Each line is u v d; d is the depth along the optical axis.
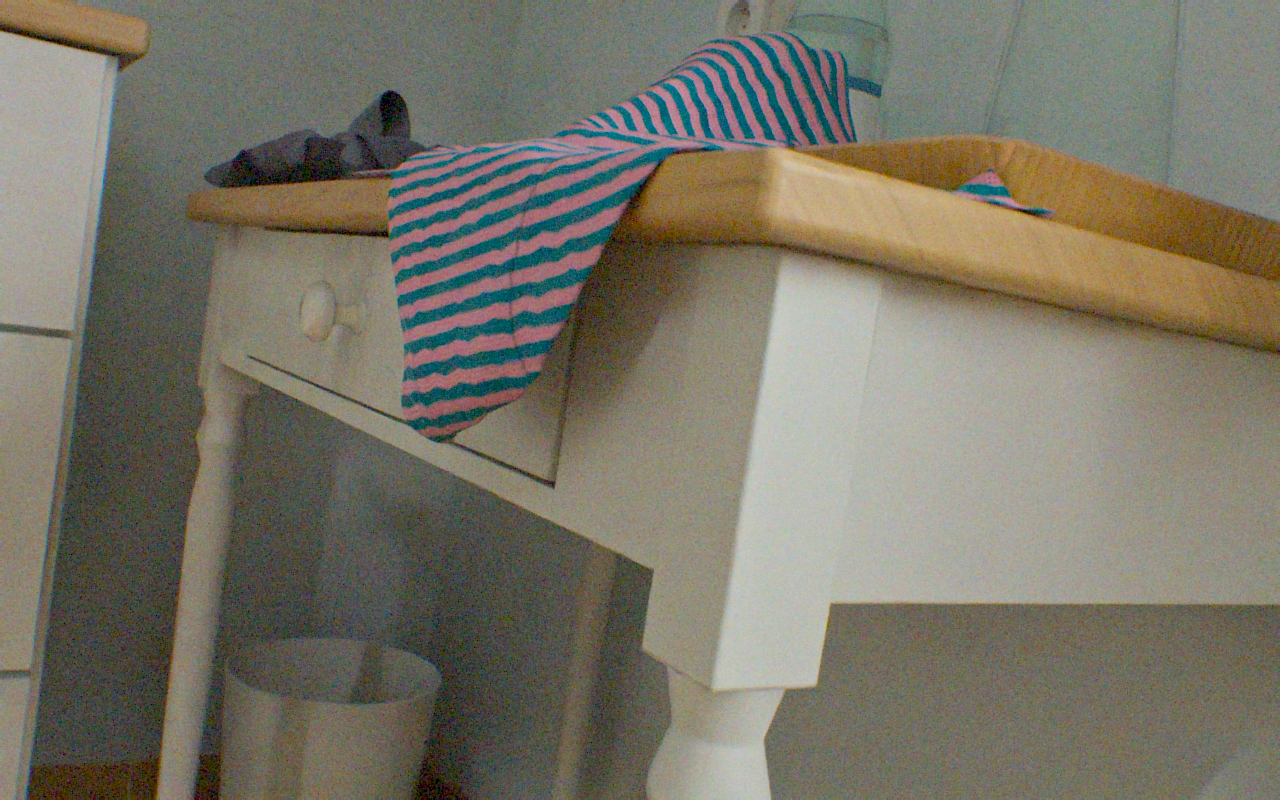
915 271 0.374
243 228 0.933
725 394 0.364
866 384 0.386
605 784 1.241
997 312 0.414
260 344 0.848
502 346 0.412
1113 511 0.463
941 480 0.410
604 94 1.388
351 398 0.696
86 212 0.915
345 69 1.493
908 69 0.963
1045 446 0.436
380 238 0.656
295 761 1.232
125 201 1.380
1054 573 0.449
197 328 1.441
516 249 0.410
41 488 0.924
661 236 0.390
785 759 1.007
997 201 0.374
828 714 0.968
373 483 1.585
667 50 1.279
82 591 1.411
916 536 0.407
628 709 1.218
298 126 1.472
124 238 1.385
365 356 0.657
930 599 0.415
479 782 1.487
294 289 0.788
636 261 0.428
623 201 0.369
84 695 1.428
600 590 1.185
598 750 1.259
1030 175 0.417
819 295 0.358
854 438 0.373
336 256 0.719
